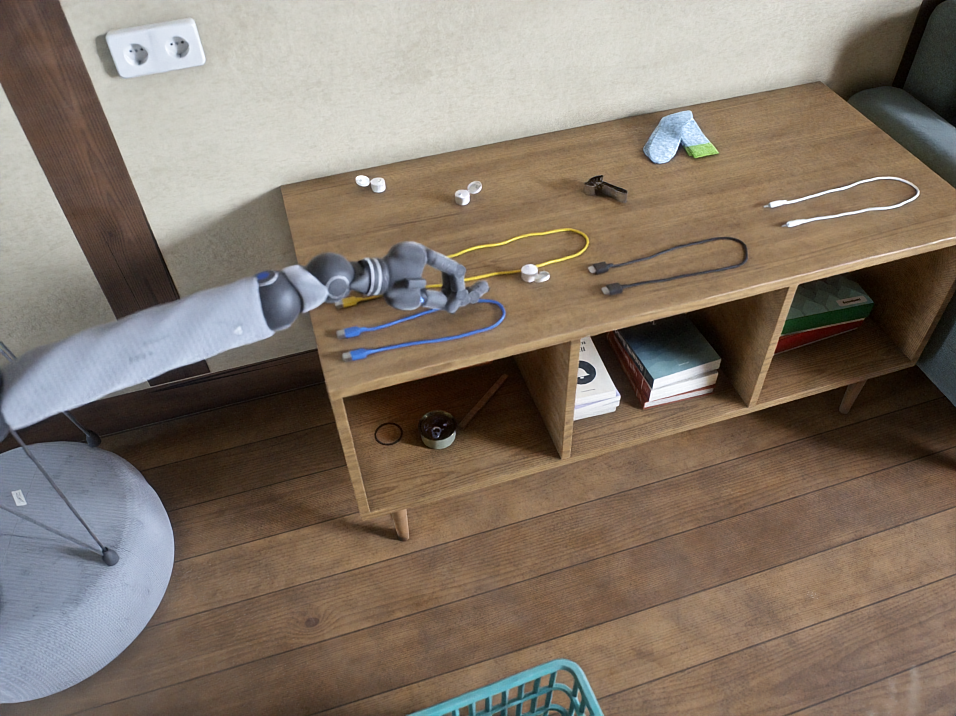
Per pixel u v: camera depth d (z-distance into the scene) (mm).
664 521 1774
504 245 1486
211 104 1483
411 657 1580
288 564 1731
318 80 1514
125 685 1556
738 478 1846
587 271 1428
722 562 1700
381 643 1602
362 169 1677
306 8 1412
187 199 1606
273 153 1593
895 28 1836
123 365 1051
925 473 1836
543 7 1545
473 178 1640
